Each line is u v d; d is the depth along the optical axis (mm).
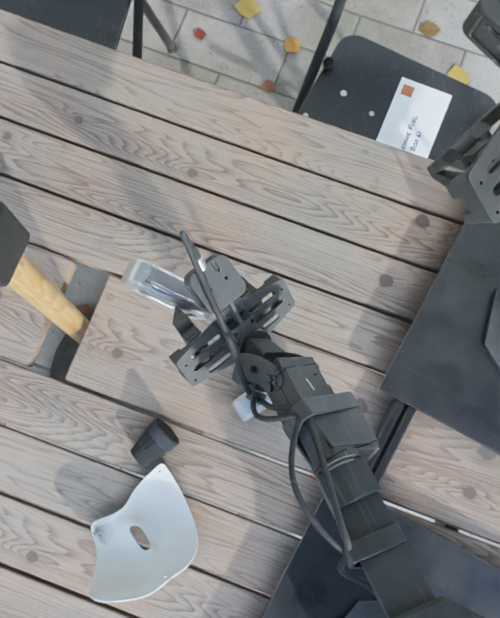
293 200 1114
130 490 1018
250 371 731
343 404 689
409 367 1024
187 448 1031
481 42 473
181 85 1152
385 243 1101
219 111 1143
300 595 957
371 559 606
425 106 1453
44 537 1003
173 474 1023
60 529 1006
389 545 607
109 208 1106
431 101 1456
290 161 1129
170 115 1141
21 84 1148
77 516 1009
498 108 554
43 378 1050
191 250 690
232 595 991
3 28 1168
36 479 1019
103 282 1838
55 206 1106
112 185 1114
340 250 1098
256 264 1094
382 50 1482
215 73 1967
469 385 1019
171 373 1054
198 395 1048
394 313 1080
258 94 1956
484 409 1013
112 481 1020
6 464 1023
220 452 1031
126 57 1161
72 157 1123
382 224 1107
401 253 1098
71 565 996
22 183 1115
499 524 1016
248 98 1149
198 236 1099
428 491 1024
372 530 619
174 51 1971
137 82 1152
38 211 1104
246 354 737
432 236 1105
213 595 990
